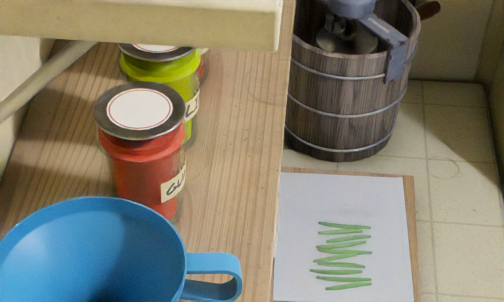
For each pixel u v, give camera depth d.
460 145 1.537
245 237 0.690
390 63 1.346
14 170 0.736
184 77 0.692
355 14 1.358
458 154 1.522
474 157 1.518
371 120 1.440
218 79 0.820
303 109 1.442
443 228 1.406
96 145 0.758
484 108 1.605
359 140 1.466
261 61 0.839
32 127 0.773
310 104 1.425
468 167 1.501
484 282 1.333
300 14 1.472
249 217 0.704
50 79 0.401
